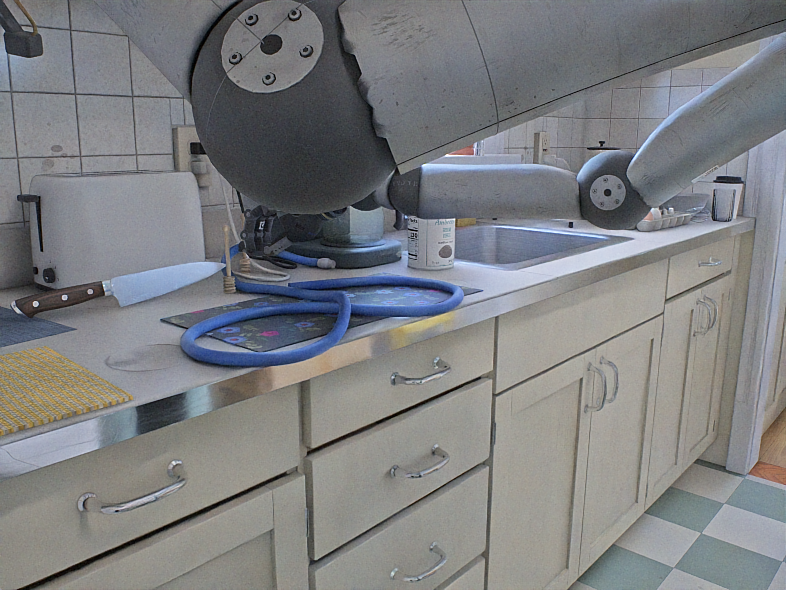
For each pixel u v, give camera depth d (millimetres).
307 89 262
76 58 1182
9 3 1088
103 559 719
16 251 1142
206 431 779
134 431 661
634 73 291
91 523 688
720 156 770
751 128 742
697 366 2150
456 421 1162
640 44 275
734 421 2400
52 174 1104
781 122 735
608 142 2565
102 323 934
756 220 2256
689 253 1930
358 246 1351
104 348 824
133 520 724
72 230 1038
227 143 277
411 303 1047
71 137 1197
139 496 683
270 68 264
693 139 766
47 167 1175
